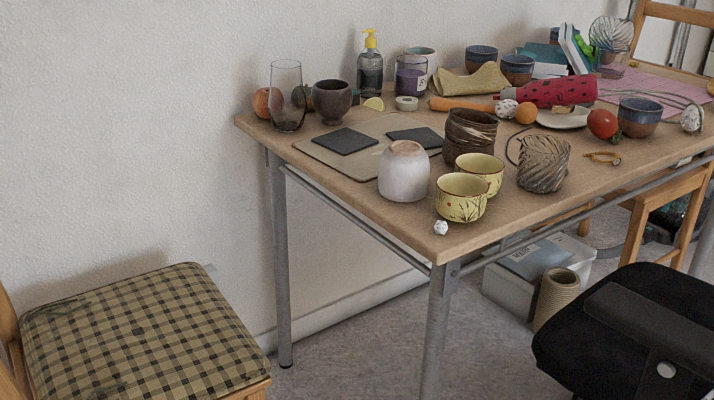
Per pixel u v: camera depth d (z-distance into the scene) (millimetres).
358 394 1662
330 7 1458
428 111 1445
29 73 1133
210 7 1285
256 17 1356
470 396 1664
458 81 1595
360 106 1464
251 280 1657
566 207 1088
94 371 1048
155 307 1202
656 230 2273
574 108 1443
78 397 1001
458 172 1027
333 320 1901
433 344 1102
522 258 1902
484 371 1747
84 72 1189
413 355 1797
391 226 1001
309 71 1496
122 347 1098
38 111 1169
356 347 1822
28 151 1187
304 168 1187
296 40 1440
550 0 1922
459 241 954
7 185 1189
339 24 1493
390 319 1936
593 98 1357
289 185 1602
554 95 1378
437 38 1703
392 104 1481
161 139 1339
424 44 1683
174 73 1297
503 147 1272
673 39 2466
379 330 1889
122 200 1343
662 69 1783
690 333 870
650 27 2329
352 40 1535
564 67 1627
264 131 1319
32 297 1311
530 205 1059
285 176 1471
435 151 1237
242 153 1477
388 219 1010
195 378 1050
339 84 1370
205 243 1519
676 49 2435
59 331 1141
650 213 2418
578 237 2384
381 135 1303
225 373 1066
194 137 1385
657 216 2326
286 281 1598
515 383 1709
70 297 1248
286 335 1680
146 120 1302
